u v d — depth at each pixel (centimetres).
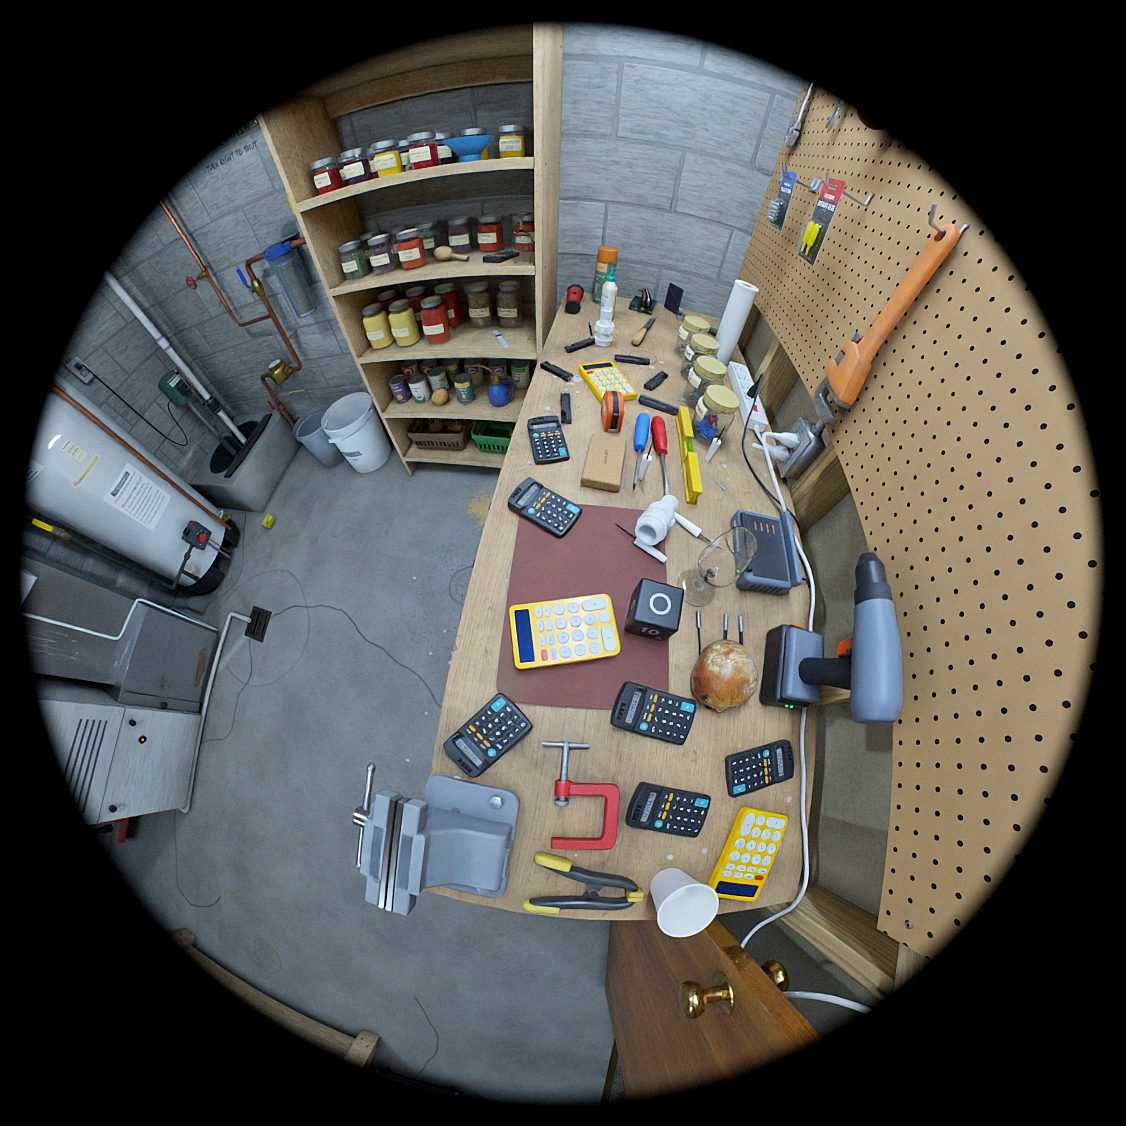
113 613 66.7
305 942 67.8
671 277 87.1
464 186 62.9
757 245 60.2
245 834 85.6
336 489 164.5
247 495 142.5
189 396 103.6
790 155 35.4
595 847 34.4
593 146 50.7
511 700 43.8
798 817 35.9
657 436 62.0
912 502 27.4
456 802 36.6
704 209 62.4
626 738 42.3
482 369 136.1
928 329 20.9
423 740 116.2
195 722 98.3
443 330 96.3
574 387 71.0
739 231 65.7
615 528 55.3
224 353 112.5
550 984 71.6
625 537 54.7
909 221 18.1
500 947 79.3
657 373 75.3
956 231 12.6
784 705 41.3
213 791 91.0
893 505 30.8
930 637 23.1
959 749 16.1
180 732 88.4
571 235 78.5
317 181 43.3
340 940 71.6
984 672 15.8
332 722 115.4
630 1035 39.2
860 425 36.5
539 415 66.6
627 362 76.2
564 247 82.8
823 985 21.7
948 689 19.4
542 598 50.0
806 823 35.3
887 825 27.8
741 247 70.3
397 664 128.3
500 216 69.2
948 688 19.4
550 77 29.1
